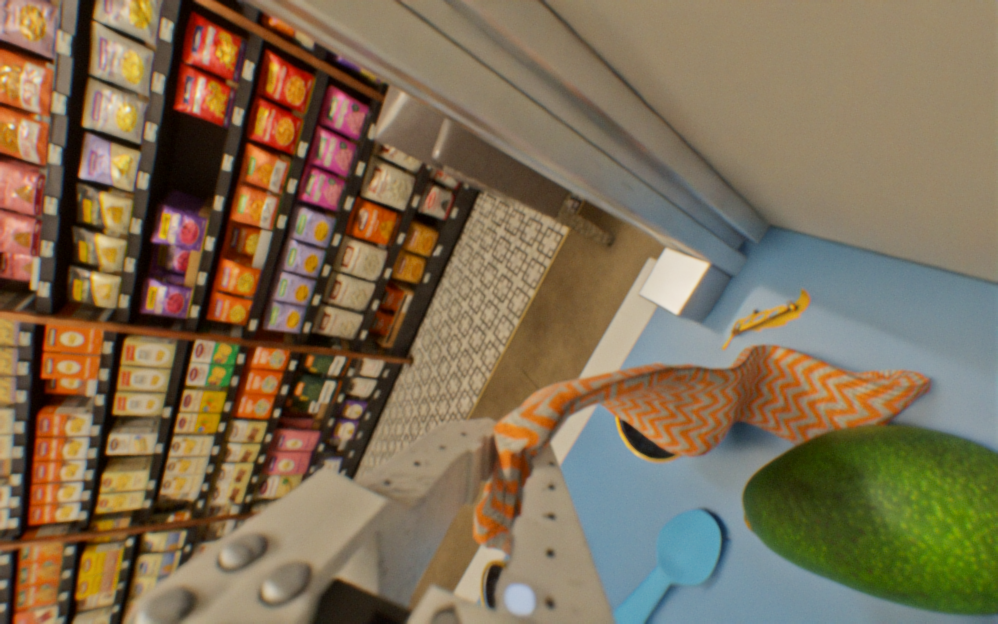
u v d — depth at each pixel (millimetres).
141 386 1753
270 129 1499
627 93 143
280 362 2003
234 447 2148
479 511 111
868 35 75
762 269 240
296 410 2353
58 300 1516
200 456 2074
